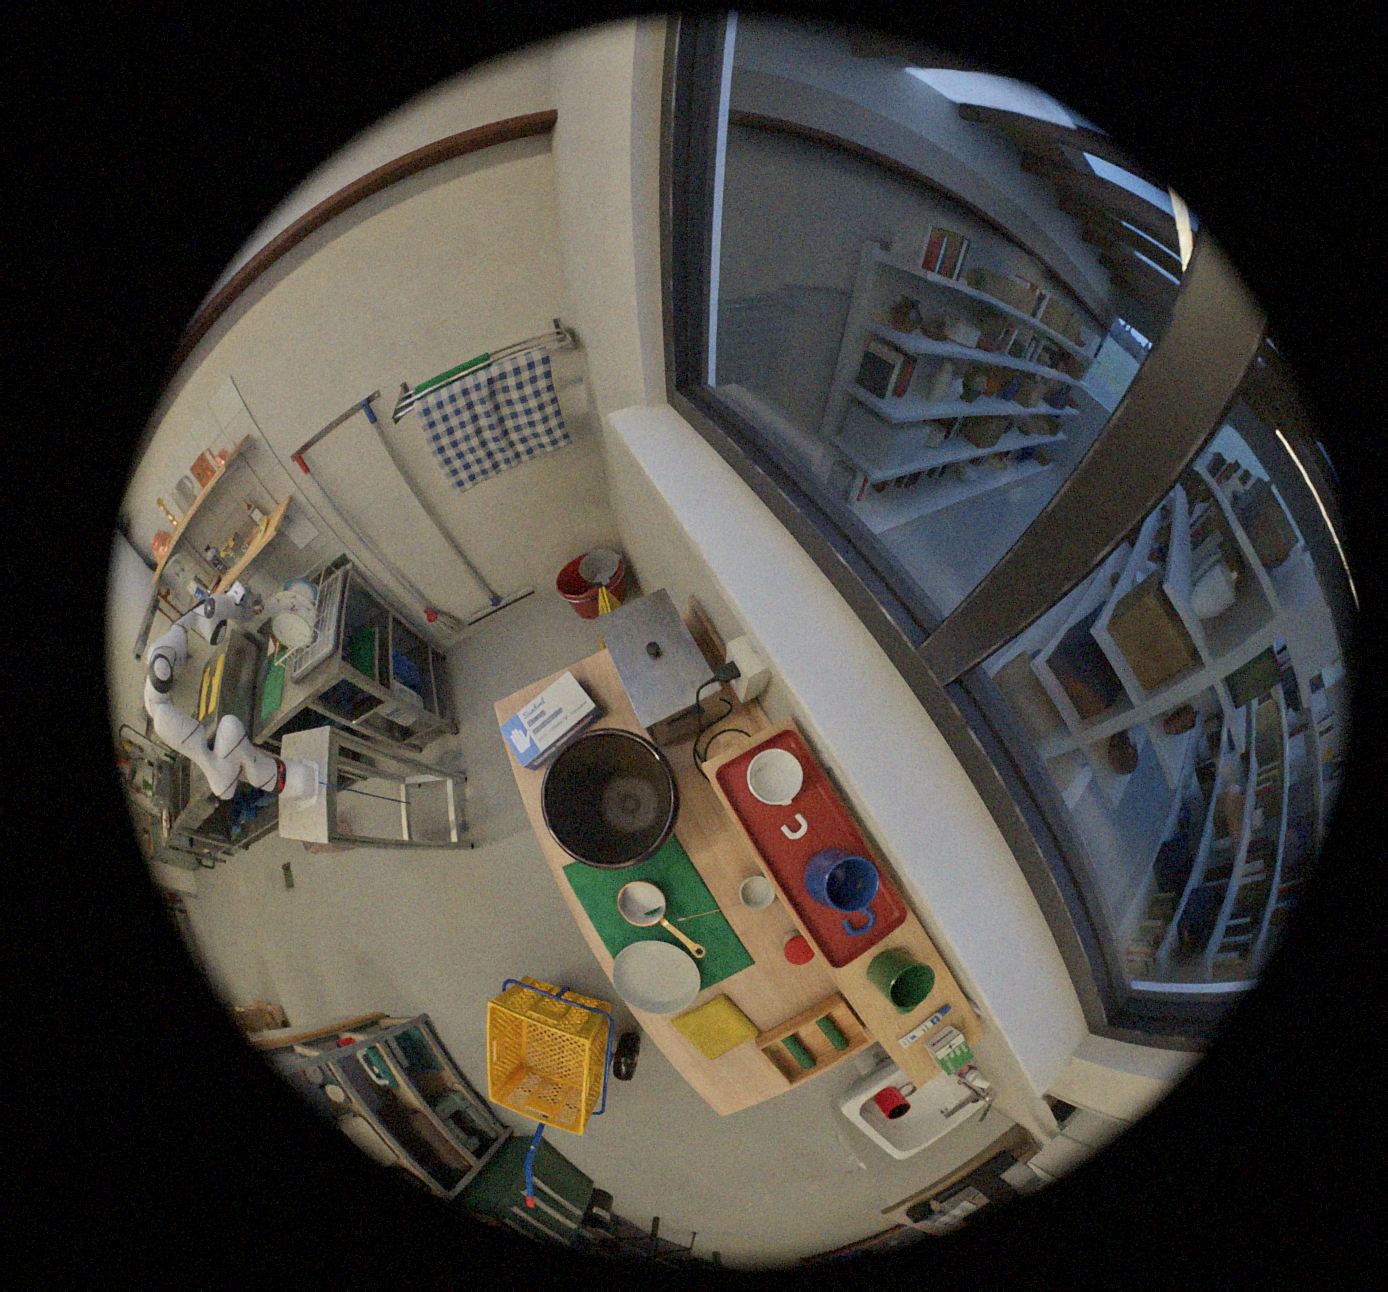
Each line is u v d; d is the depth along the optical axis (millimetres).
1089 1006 158
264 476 488
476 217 407
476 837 1389
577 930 1251
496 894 1272
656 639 748
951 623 303
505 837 1413
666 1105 791
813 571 469
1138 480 107
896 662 403
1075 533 163
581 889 668
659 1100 807
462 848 1268
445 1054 693
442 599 1572
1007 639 252
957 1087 377
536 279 718
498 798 1497
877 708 387
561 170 350
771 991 581
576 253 568
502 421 916
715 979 591
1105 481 128
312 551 858
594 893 667
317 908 891
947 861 308
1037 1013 192
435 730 1610
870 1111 429
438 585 1494
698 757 822
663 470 551
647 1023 523
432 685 1530
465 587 1617
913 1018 372
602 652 943
